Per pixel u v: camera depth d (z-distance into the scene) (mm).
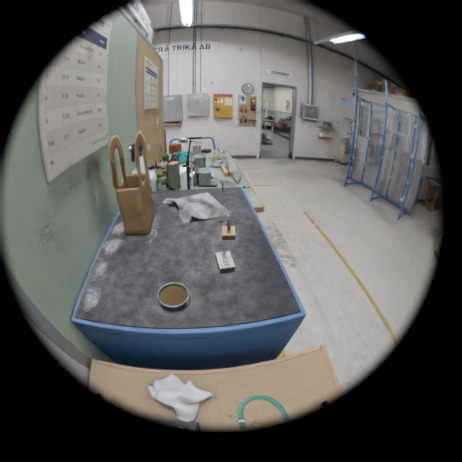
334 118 4952
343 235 2295
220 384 340
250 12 3257
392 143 3739
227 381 348
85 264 483
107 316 360
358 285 1550
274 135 9383
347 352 969
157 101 1634
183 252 579
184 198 882
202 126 4784
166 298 413
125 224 616
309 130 5094
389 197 3393
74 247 436
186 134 4830
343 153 5214
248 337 395
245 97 4520
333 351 1016
